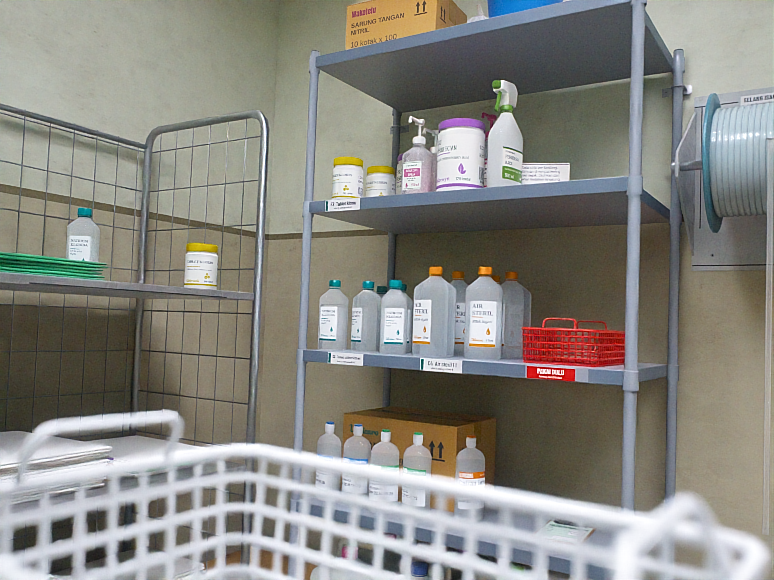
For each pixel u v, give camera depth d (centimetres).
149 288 157.3
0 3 178.8
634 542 15.4
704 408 179.8
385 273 234.7
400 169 211.9
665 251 187.2
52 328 191.3
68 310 195.2
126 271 211.0
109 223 206.0
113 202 207.1
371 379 235.1
